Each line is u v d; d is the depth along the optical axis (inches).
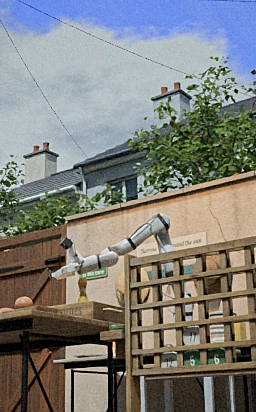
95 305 111.40
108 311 114.39
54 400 216.02
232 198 193.32
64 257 227.13
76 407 209.46
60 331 115.77
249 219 188.43
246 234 187.89
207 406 111.14
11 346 132.42
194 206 200.54
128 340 100.80
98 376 207.16
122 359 172.00
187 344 95.77
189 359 95.07
